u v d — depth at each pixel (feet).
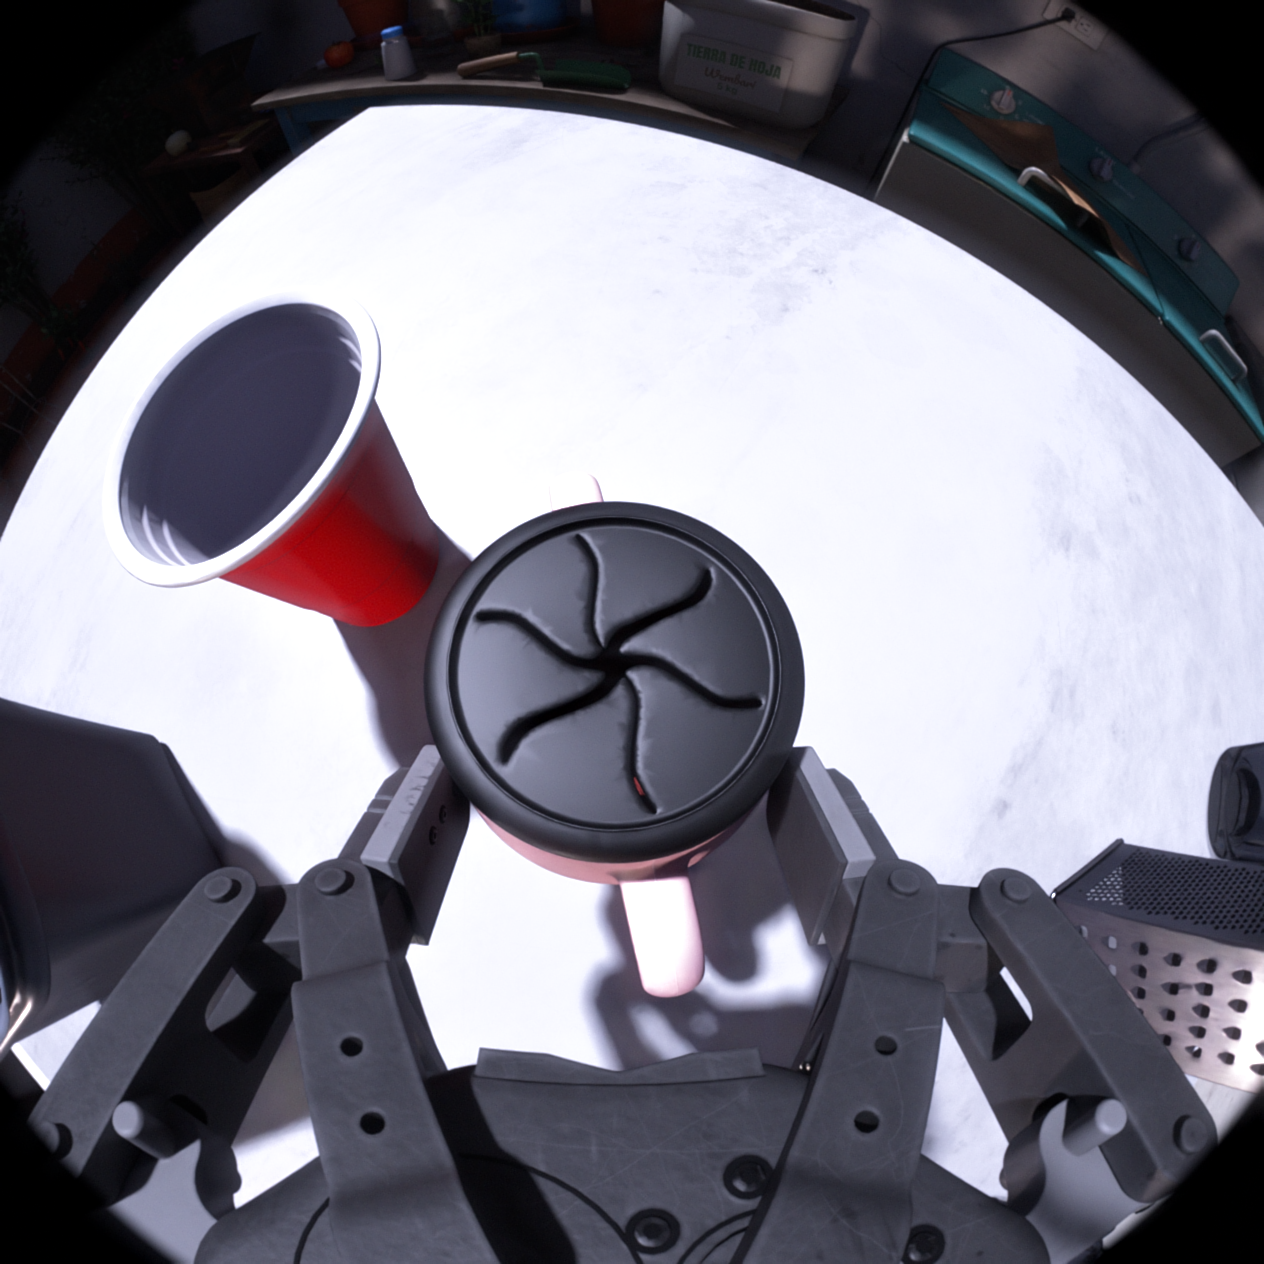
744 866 0.642
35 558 0.650
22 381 3.259
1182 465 0.907
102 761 0.442
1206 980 0.302
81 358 3.388
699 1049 0.581
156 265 3.801
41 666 0.608
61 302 3.257
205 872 0.524
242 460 0.485
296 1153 0.472
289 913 0.198
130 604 0.653
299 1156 0.471
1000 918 0.180
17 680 0.594
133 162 2.678
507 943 0.601
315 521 0.367
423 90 1.688
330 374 0.454
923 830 0.664
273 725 0.638
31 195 1.719
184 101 1.788
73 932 0.259
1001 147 1.371
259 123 2.182
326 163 0.937
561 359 0.788
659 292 0.836
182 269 0.834
